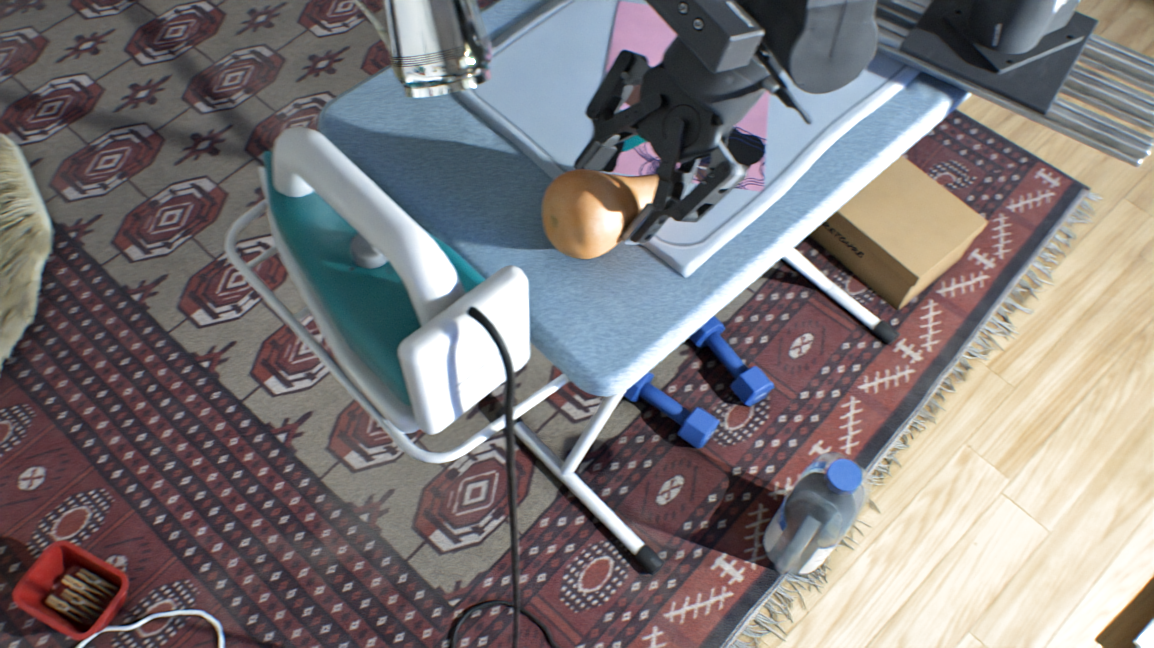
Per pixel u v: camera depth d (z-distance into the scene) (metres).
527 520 1.550
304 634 1.451
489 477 1.587
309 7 2.154
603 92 0.722
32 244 1.763
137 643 1.439
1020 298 1.798
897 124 0.828
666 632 1.464
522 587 1.494
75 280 1.768
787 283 1.798
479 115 0.822
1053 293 1.805
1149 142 0.797
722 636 1.462
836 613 1.490
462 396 0.655
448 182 0.785
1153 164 1.975
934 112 0.840
